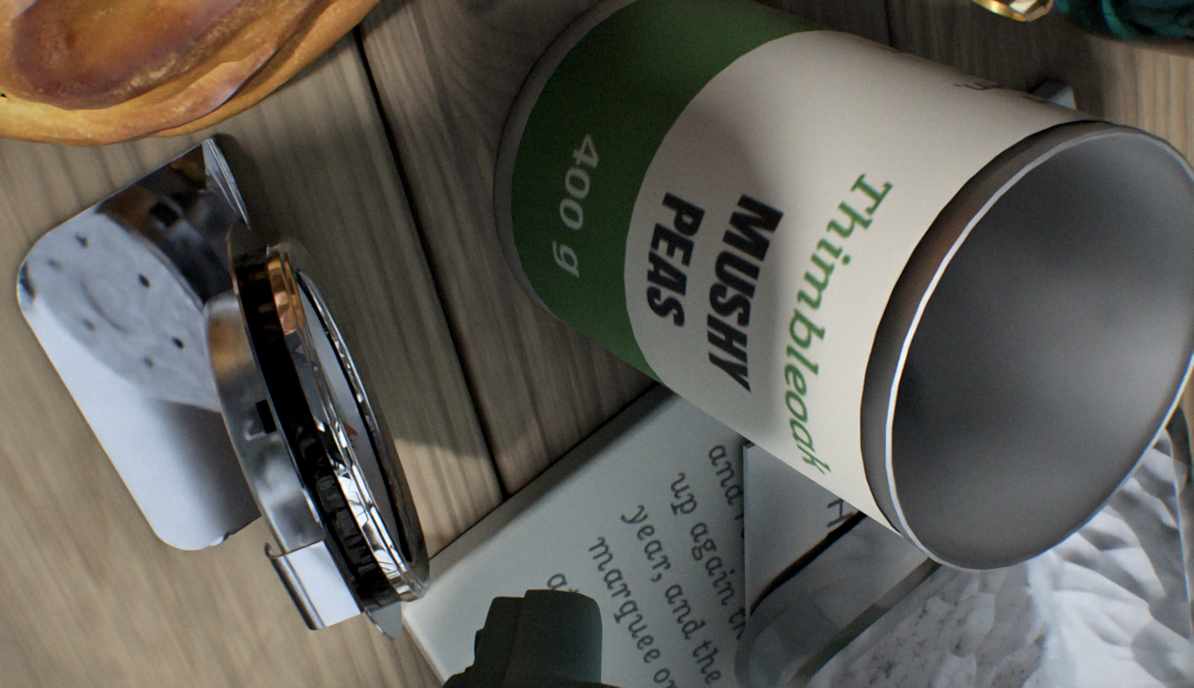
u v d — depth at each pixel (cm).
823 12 35.2
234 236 25.7
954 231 23.6
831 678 34.3
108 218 27.6
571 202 30.0
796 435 26.4
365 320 31.5
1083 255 29.7
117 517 29.9
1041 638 46.1
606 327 30.6
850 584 36.8
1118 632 44.6
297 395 24.0
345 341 29.2
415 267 31.7
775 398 26.3
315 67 28.9
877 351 24.2
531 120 31.1
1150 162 26.5
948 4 37.2
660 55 29.6
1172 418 38.2
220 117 26.5
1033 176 29.9
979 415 30.5
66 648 30.3
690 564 37.9
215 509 30.9
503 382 33.9
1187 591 41.7
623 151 29.0
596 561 36.1
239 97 26.1
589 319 31.1
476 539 34.4
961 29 37.7
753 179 26.6
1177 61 42.8
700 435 36.5
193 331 29.3
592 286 30.0
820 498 38.7
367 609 24.7
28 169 26.7
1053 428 29.6
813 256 25.2
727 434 37.0
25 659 29.9
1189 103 43.8
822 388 25.2
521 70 31.4
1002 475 29.3
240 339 24.9
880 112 26.0
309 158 29.5
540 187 30.7
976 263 31.8
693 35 29.8
